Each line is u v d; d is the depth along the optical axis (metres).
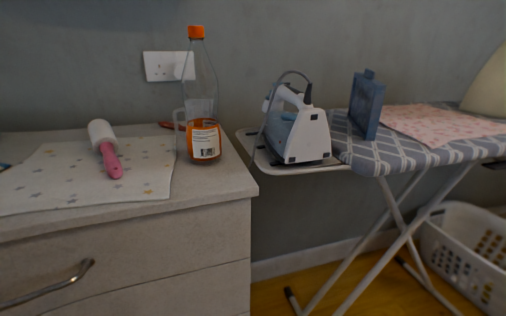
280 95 0.666
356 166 0.601
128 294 0.566
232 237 0.592
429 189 1.531
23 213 0.461
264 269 1.349
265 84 0.974
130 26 0.777
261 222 1.237
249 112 0.998
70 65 0.772
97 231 0.486
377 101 0.654
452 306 1.262
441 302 1.290
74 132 0.795
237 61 0.911
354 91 0.827
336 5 0.940
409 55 1.120
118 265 0.529
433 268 1.458
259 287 1.341
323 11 0.934
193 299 0.631
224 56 0.891
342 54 1.022
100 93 0.822
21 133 0.775
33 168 0.591
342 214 1.388
